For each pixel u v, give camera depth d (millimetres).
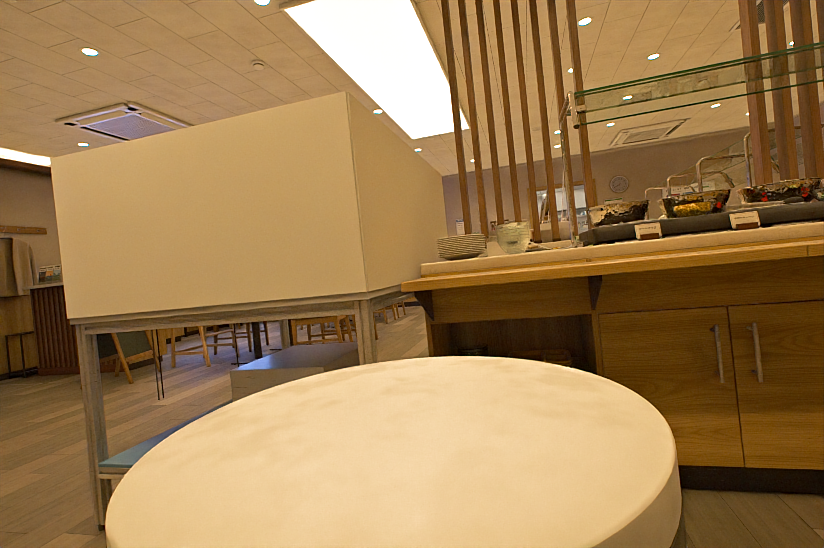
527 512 164
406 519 164
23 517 1609
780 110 2066
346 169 1151
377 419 263
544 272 1139
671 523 188
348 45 3293
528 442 215
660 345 1295
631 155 7719
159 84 3659
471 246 1498
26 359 4997
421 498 176
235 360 4435
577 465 192
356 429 251
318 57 3472
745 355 1238
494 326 1792
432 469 196
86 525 1500
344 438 240
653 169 7631
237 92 3953
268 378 1459
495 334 1792
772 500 1244
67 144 4838
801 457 1210
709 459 1270
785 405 1216
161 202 1324
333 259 1170
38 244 5236
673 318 1284
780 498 1251
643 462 198
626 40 3740
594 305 1307
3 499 1780
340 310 1187
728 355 1249
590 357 1485
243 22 2912
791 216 1249
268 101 4217
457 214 8592
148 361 4723
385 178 1384
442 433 234
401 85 4108
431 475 192
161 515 191
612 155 7802
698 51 4122
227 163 1254
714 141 7372
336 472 203
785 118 2041
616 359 1329
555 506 167
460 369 369
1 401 3672
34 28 2771
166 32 2941
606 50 3887
